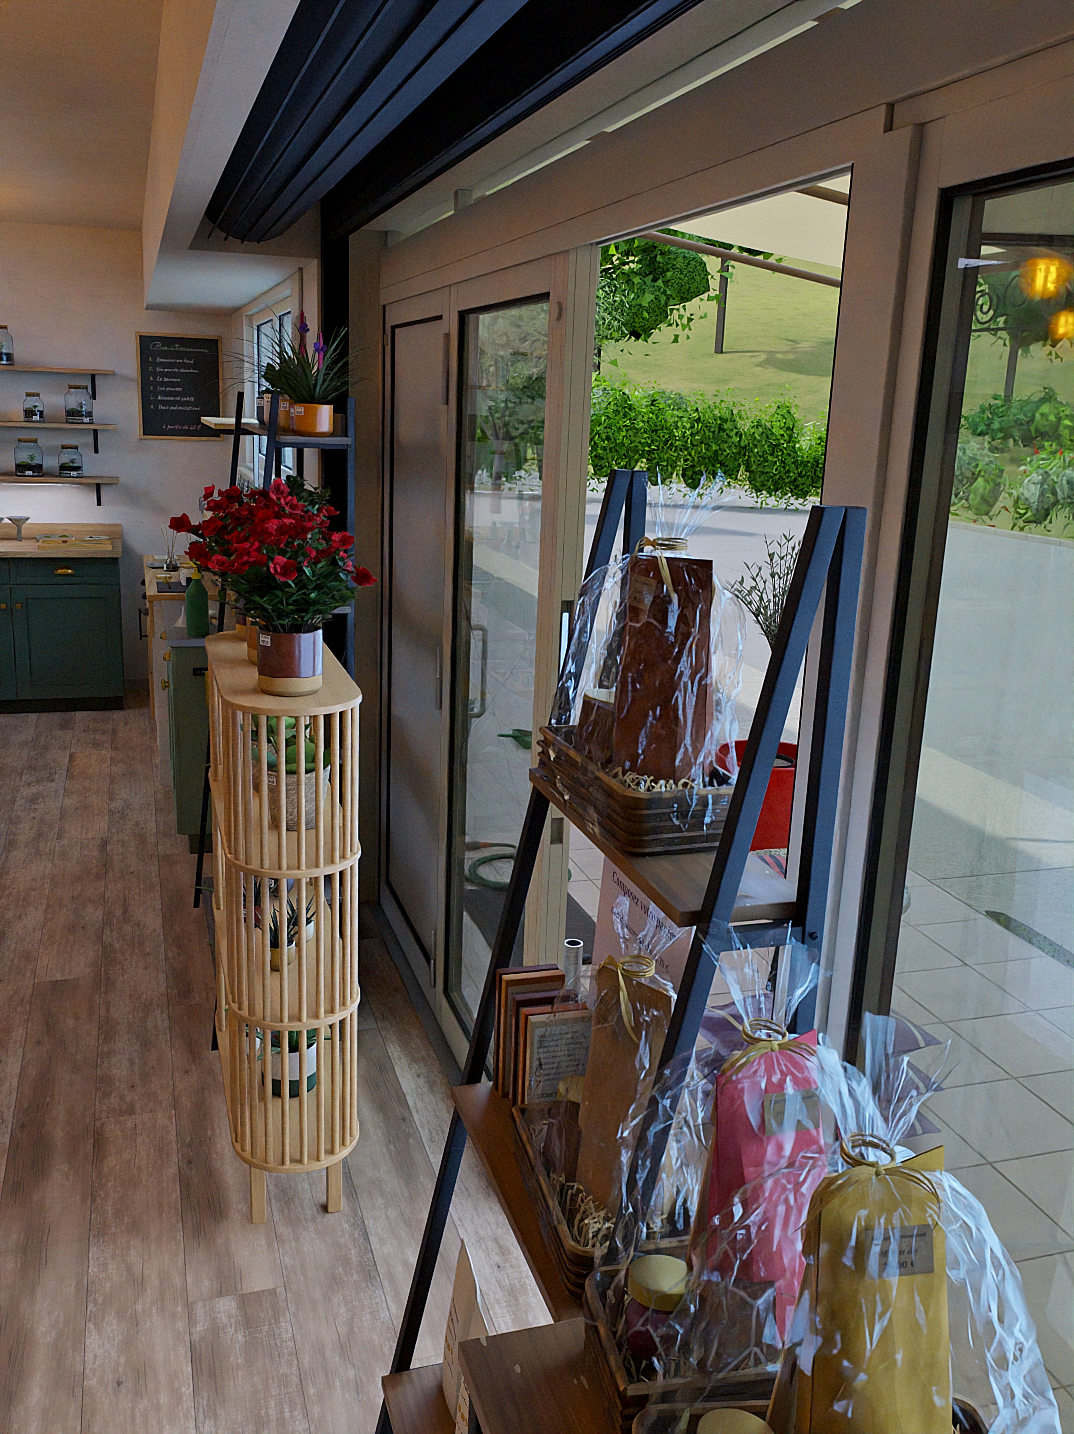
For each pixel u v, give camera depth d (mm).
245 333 6572
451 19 1514
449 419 3293
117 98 3761
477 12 1494
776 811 4974
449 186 3130
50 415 7120
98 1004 3761
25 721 6835
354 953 2655
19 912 4387
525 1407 951
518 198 2611
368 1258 2704
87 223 6767
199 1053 3507
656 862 1163
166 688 5721
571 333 2404
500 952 1496
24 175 5253
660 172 1921
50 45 3195
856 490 1435
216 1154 3049
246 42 1523
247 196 3120
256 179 2869
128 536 7407
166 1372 2370
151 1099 3272
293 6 1373
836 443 1472
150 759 6234
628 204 2047
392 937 4293
